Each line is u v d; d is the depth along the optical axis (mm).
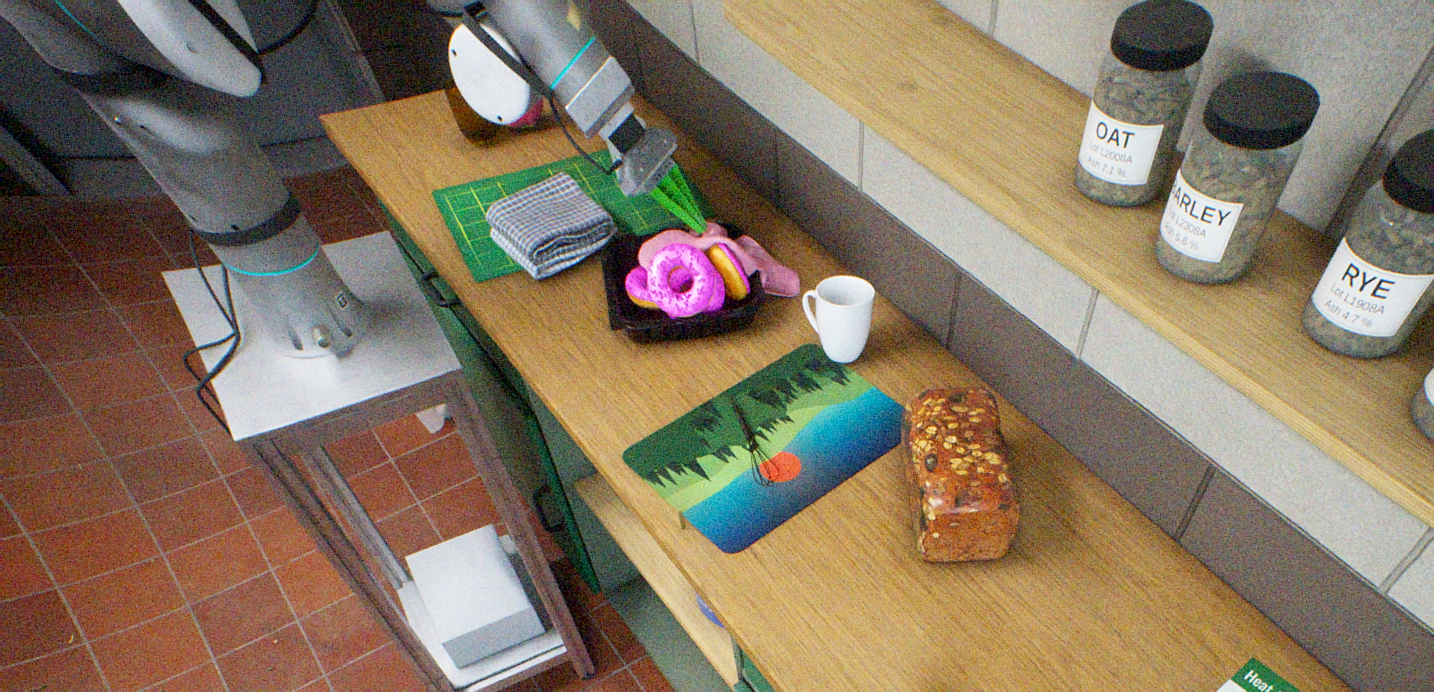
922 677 1106
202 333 1367
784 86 1436
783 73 1421
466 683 1923
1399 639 1015
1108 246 841
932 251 1343
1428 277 694
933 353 1427
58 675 2096
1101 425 1236
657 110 1811
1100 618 1156
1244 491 1090
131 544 2303
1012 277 1231
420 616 2015
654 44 1711
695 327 1417
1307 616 1109
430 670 1806
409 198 1635
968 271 1300
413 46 3047
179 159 1144
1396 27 756
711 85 1615
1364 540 987
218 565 2273
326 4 2983
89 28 1067
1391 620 1011
